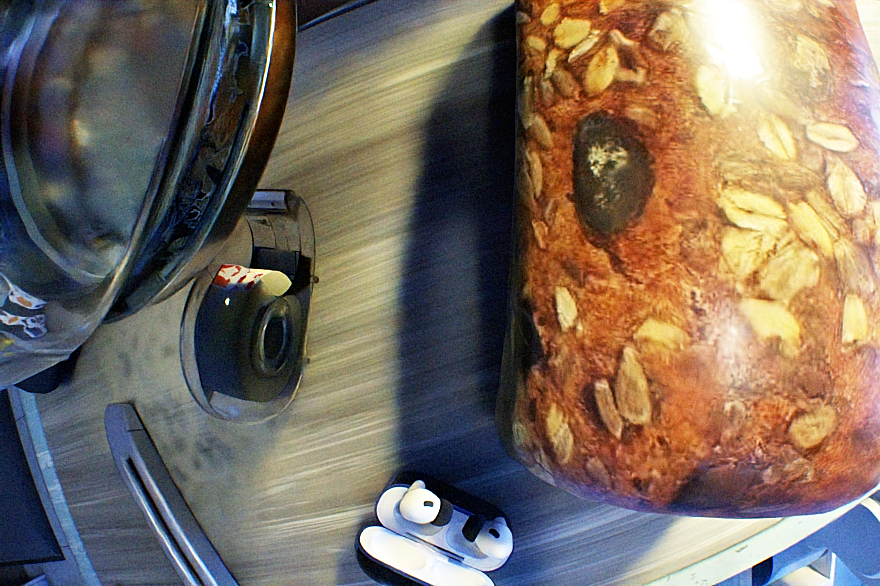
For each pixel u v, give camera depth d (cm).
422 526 17.9
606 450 8.8
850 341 7.0
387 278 20.9
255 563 21.6
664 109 8.0
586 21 8.8
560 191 9.5
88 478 23.2
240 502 21.6
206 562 20.5
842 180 7.2
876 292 7.0
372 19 21.3
